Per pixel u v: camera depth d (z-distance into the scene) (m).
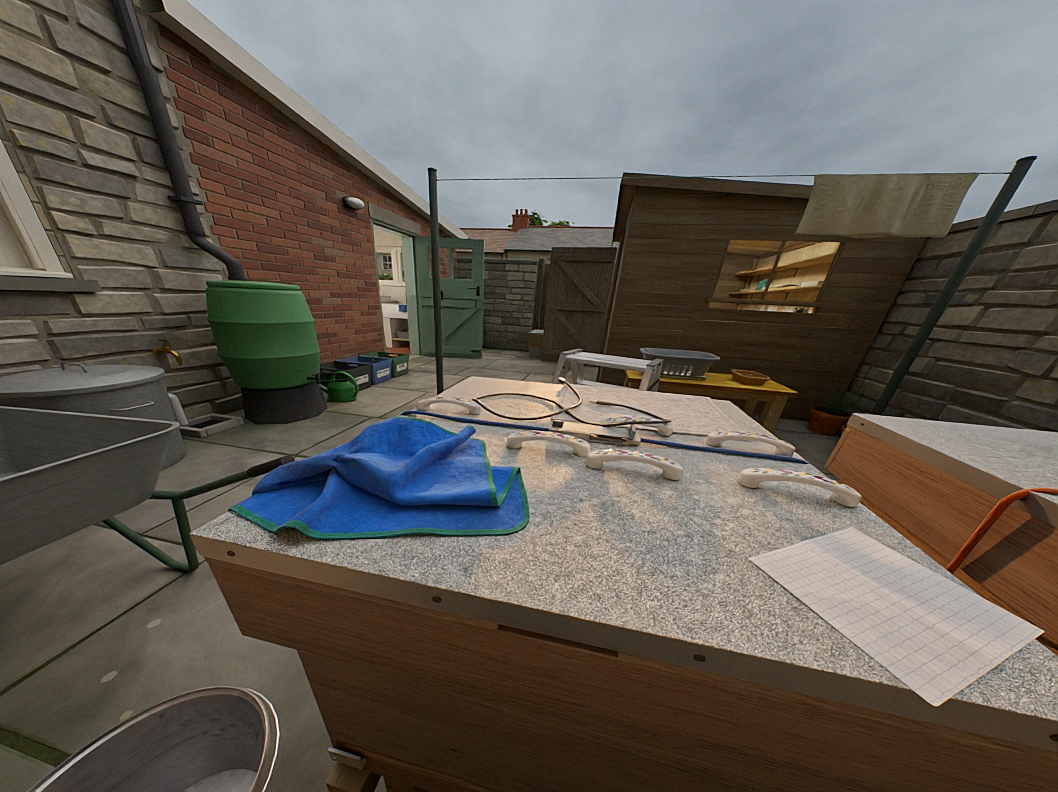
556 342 4.295
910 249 2.050
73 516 0.682
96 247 1.477
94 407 1.230
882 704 0.156
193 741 0.533
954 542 0.389
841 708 0.164
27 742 0.597
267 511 0.241
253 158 2.040
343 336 3.012
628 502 0.277
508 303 5.085
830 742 0.175
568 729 0.262
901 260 2.081
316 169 2.467
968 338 1.715
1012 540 0.339
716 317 2.422
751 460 0.367
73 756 0.443
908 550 0.237
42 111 1.284
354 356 3.143
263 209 2.147
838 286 2.199
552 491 0.288
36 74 1.264
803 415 2.575
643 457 0.316
